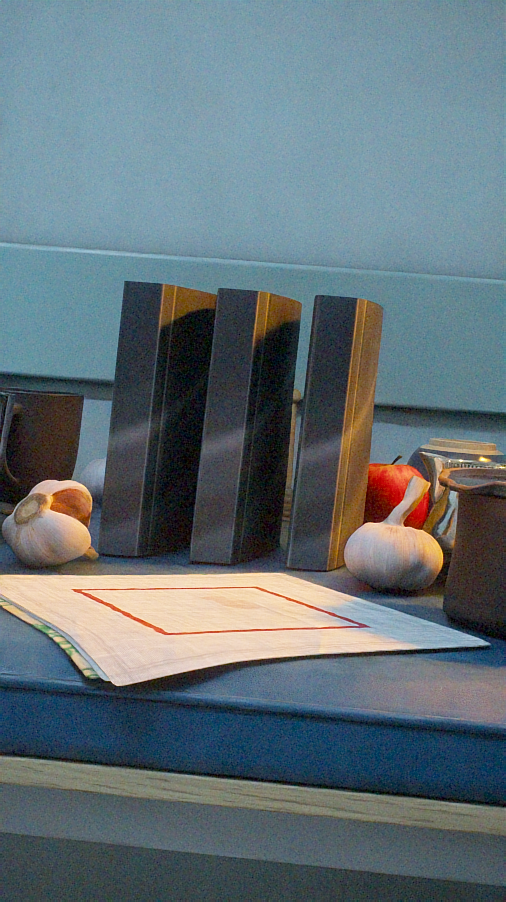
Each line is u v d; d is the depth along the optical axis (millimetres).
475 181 1122
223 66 1132
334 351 800
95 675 520
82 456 1162
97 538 882
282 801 524
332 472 805
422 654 583
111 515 810
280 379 853
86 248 1151
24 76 1146
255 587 715
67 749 528
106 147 1144
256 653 546
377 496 944
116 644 543
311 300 1124
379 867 548
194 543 809
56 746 528
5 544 823
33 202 1152
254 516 836
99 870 1183
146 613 612
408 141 1124
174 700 521
